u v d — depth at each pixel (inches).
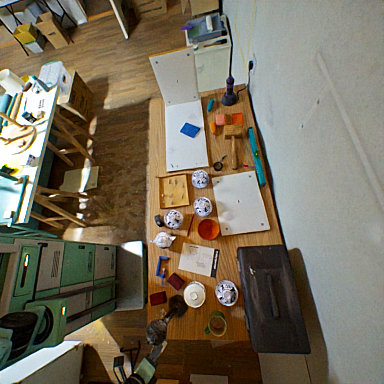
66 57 126.99
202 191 43.43
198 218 41.50
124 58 113.93
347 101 17.35
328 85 19.66
